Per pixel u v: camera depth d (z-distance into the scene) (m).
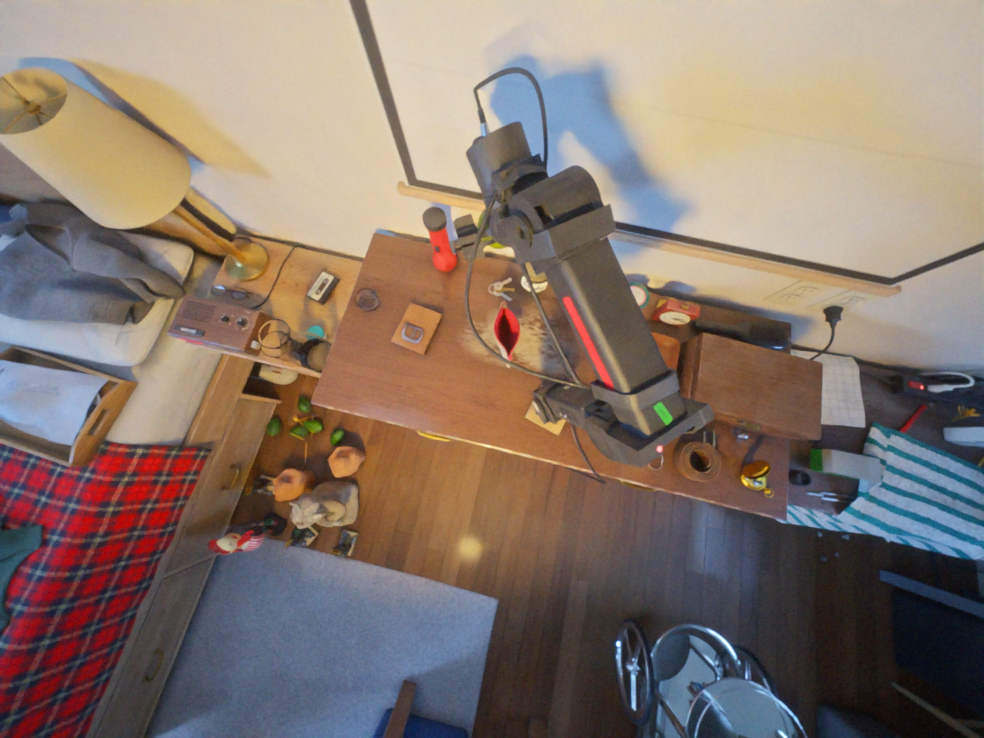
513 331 0.748
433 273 0.840
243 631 1.380
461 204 0.683
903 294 0.667
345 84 0.512
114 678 1.097
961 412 0.907
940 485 0.856
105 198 0.642
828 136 0.410
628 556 1.464
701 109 0.414
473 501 1.512
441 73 0.447
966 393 0.866
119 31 0.519
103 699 1.077
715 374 0.685
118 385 0.998
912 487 0.854
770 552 1.472
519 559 1.457
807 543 1.482
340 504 1.323
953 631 1.235
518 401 0.764
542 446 0.741
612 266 0.280
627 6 0.339
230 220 1.062
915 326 0.757
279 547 1.455
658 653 1.264
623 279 0.283
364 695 1.331
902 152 0.409
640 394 0.289
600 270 0.278
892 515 0.830
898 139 0.396
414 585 1.424
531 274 0.736
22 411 0.978
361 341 0.796
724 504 0.716
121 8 0.483
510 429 0.749
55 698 0.944
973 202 0.447
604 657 1.373
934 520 0.820
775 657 1.378
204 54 0.521
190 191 0.944
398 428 1.587
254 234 1.121
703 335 0.707
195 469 1.185
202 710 1.315
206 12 0.459
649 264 0.766
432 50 0.422
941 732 1.324
